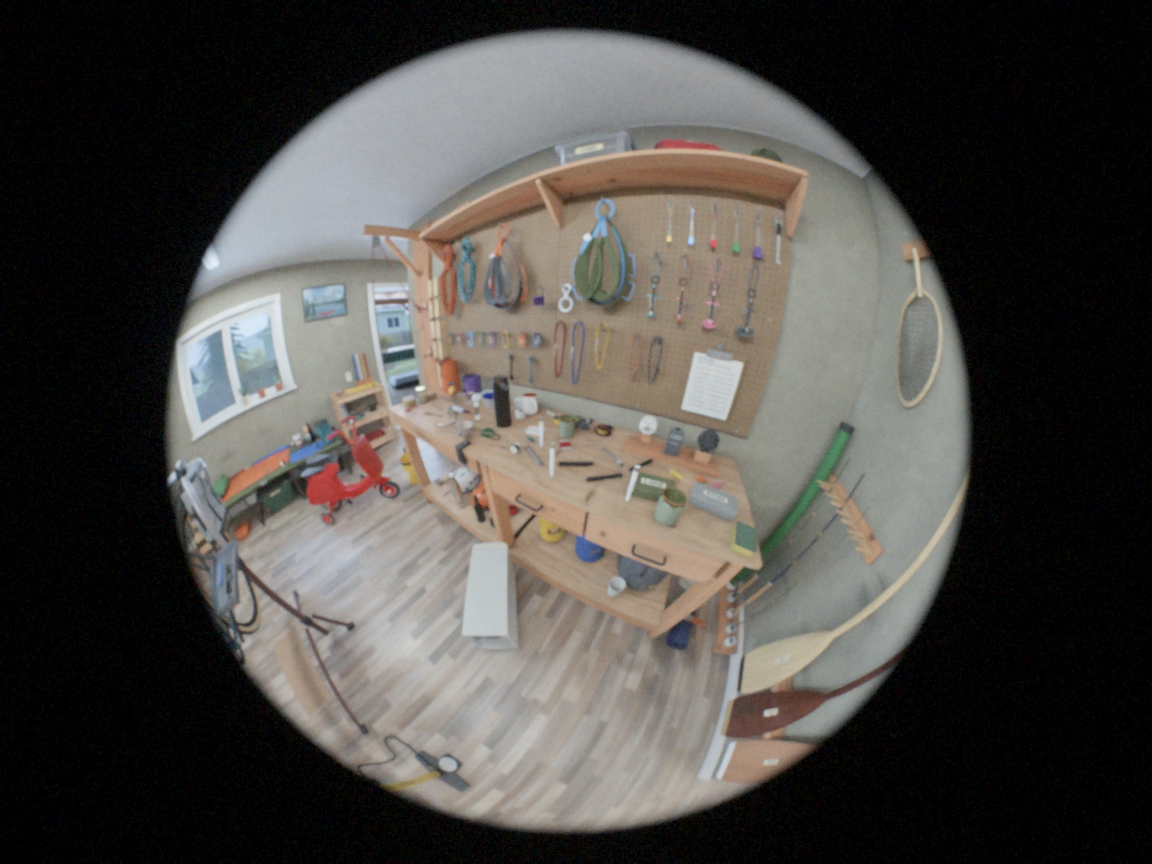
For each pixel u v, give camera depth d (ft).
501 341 3.998
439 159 1.832
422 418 3.481
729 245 1.738
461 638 2.562
